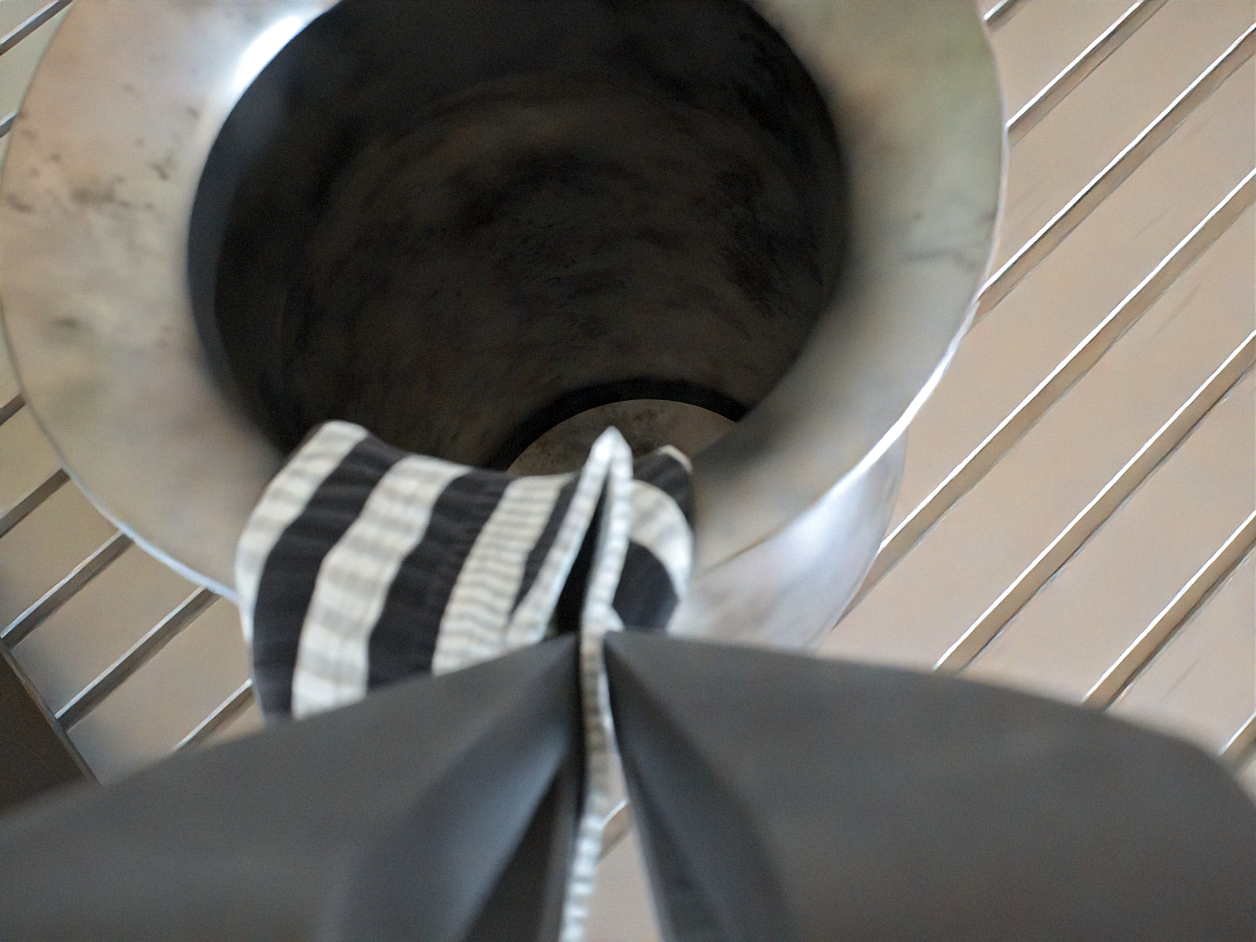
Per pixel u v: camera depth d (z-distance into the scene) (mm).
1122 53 485
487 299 342
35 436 477
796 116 181
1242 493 414
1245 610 399
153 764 55
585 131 272
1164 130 484
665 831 85
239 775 52
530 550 118
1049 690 52
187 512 135
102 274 154
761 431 140
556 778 92
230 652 434
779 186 263
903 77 151
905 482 429
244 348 182
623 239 329
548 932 80
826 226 183
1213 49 481
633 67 209
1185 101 487
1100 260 453
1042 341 443
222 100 174
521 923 78
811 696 59
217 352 167
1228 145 464
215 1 171
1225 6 488
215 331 170
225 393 157
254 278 192
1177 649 397
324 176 207
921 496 427
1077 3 497
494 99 236
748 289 333
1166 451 435
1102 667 398
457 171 275
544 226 317
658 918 84
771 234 291
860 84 157
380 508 126
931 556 418
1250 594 401
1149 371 434
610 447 109
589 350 409
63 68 159
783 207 272
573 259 340
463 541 121
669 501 128
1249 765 382
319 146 201
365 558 120
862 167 154
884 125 152
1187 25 487
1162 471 420
